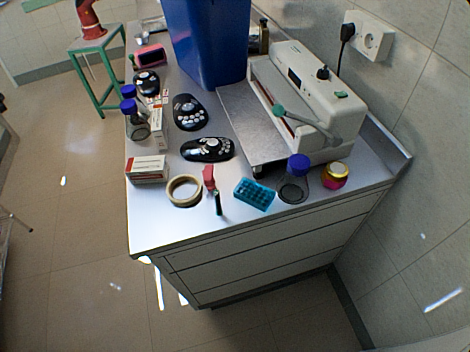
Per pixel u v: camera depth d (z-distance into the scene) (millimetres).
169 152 779
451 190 533
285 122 715
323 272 1353
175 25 888
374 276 922
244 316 1260
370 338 1033
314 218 727
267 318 1248
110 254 1503
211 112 891
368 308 1008
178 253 647
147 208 656
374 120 705
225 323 1244
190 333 1221
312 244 907
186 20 780
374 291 941
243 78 1002
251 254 804
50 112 2486
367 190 684
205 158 737
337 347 1140
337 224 824
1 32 2385
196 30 777
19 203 1774
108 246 1536
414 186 644
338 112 568
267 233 712
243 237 686
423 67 524
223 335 1210
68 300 1333
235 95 828
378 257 874
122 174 1896
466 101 445
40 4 2343
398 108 633
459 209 520
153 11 1690
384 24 592
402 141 650
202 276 833
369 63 689
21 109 2583
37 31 2555
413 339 749
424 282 670
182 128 836
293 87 719
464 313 532
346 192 656
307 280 1354
